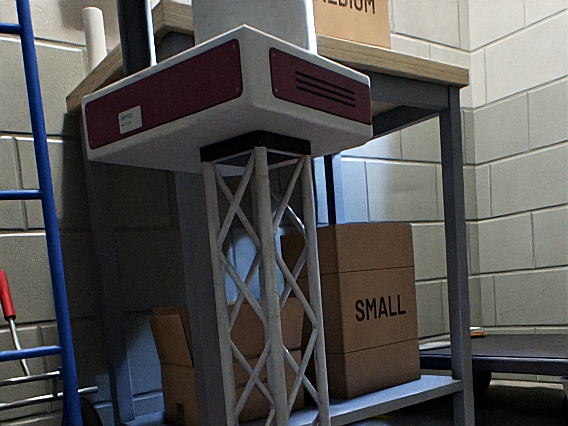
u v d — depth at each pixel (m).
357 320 1.704
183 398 1.516
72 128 1.648
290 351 1.588
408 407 2.293
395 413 2.332
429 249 2.576
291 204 2.116
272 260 0.897
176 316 1.431
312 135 0.933
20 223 1.578
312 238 0.978
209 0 0.872
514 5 2.496
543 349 1.949
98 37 1.552
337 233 1.639
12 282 1.573
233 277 0.941
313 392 1.023
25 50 1.265
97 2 1.673
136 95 0.861
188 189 1.222
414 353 1.875
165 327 1.512
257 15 0.861
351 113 0.929
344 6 1.766
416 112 1.815
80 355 1.690
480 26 2.630
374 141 2.348
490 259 2.749
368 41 1.826
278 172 2.076
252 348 1.514
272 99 0.781
